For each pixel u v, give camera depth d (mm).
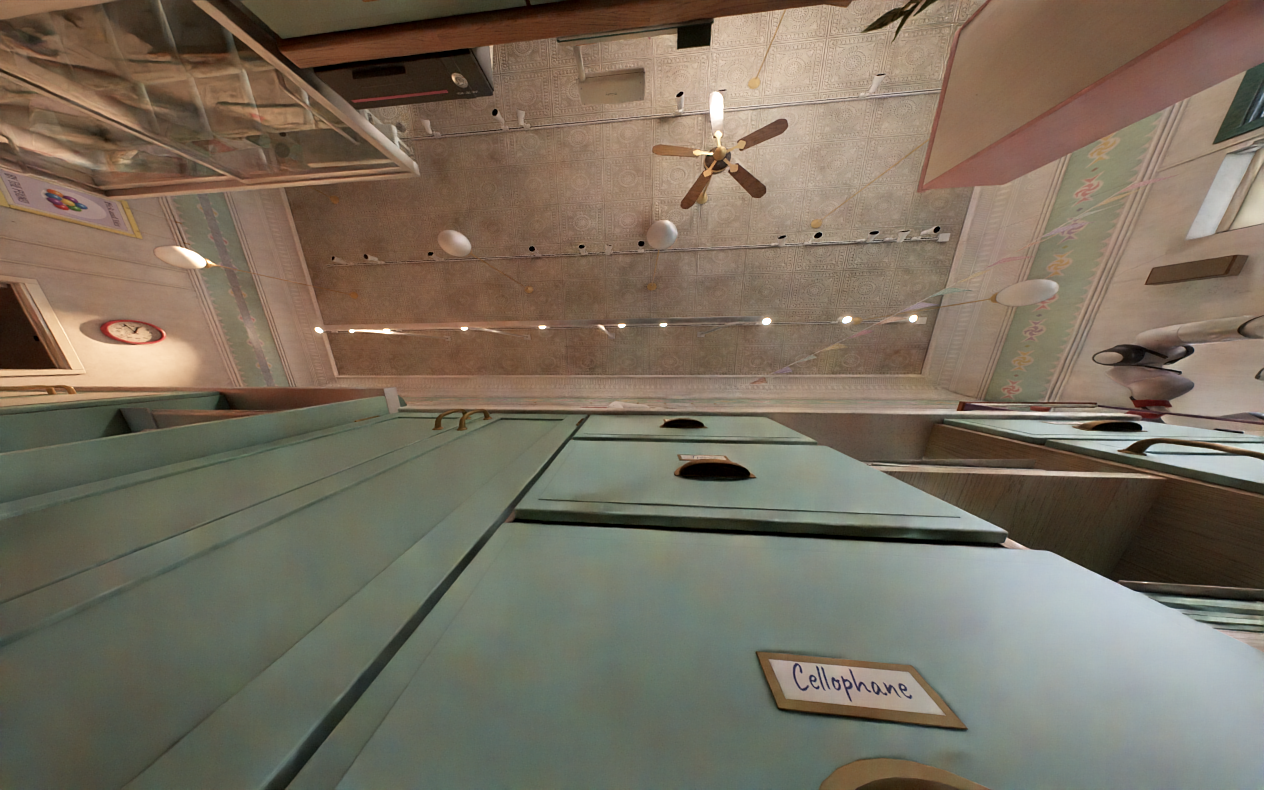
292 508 264
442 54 572
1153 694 114
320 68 599
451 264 3522
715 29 2689
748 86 2781
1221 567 313
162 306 2789
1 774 98
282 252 3612
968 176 973
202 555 208
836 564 186
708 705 111
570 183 3156
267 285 3554
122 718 113
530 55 2878
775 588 167
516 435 522
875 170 2865
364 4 495
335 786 92
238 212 3295
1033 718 107
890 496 275
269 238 3525
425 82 625
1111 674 121
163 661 135
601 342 3609
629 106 2915
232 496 288
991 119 844
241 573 190
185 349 2932
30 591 173
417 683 120
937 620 146
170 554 202
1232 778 91
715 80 2792
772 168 2942
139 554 203
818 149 2863
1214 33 542
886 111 2733
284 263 3641
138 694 121
